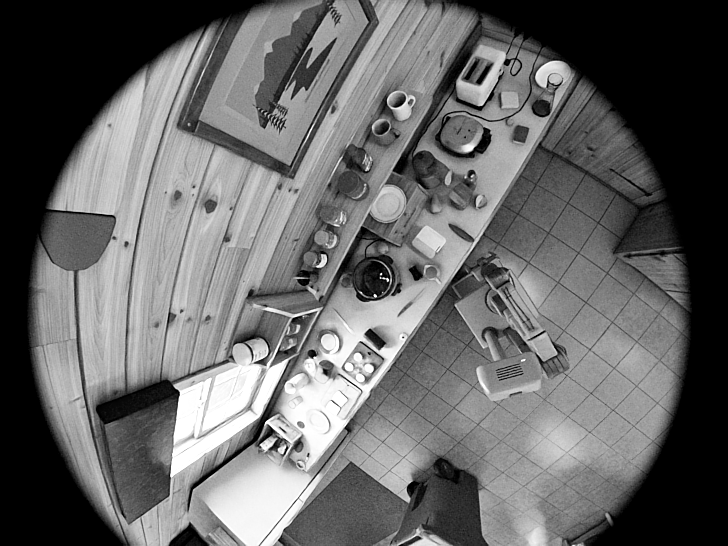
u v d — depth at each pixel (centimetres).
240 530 147.0
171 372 83.6
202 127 44.0
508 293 76.8
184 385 91.4
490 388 62.9
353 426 291.3
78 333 46.5
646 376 162.7
